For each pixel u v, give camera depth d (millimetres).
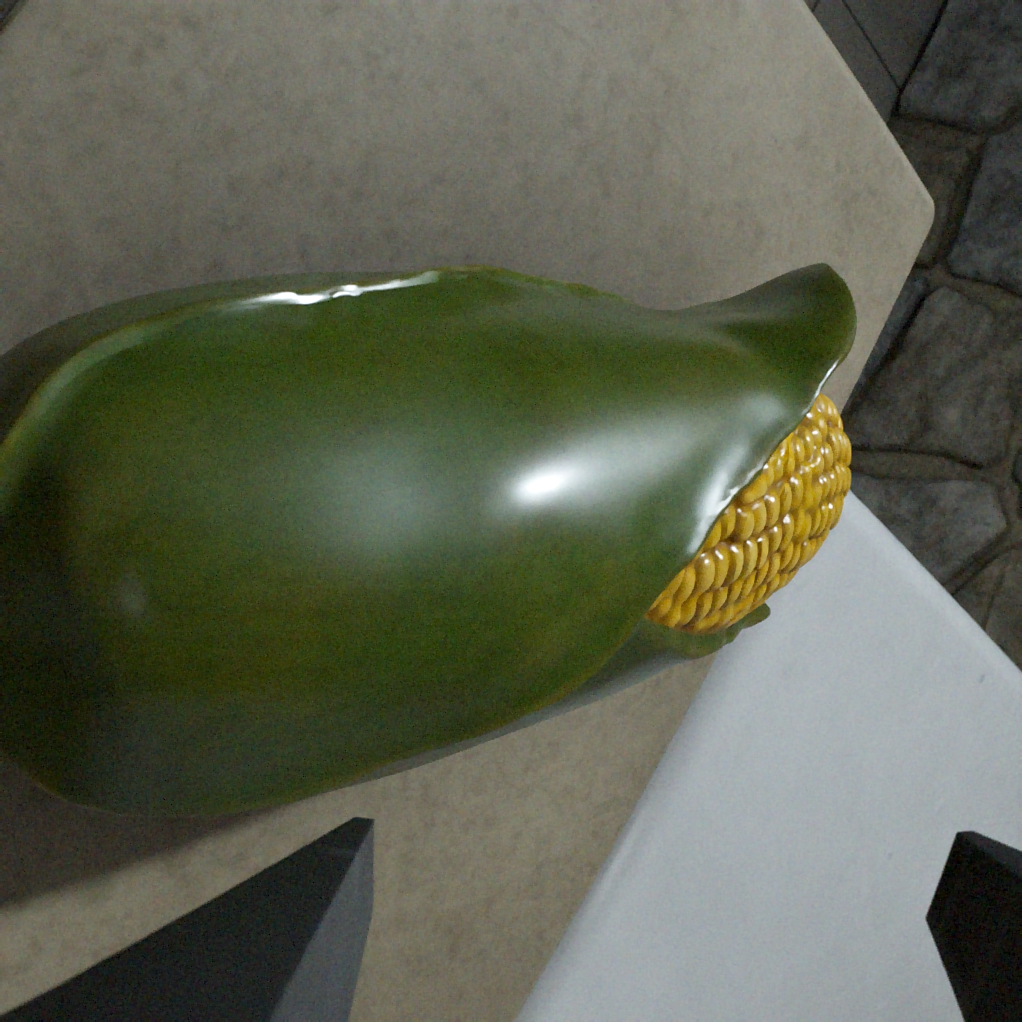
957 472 1465
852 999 506
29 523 97
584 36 177
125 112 134
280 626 102
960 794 509
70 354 100
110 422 99
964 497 1431
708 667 252
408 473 110
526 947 239
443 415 114
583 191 187
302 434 105
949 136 1667
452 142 168
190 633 98
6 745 104
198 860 176
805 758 397
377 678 109
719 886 386
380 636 107
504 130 173
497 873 225
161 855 171
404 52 157
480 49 165
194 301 107
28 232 131
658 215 200
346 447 107
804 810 409
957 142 1654
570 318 139
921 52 1760
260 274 154
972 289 1549
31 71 125
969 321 1516
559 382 126
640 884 353
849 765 422
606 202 191
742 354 152
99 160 134
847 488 179
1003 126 1612
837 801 425
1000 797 548
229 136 145
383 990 214
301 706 105
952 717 473
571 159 183
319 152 154
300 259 157
